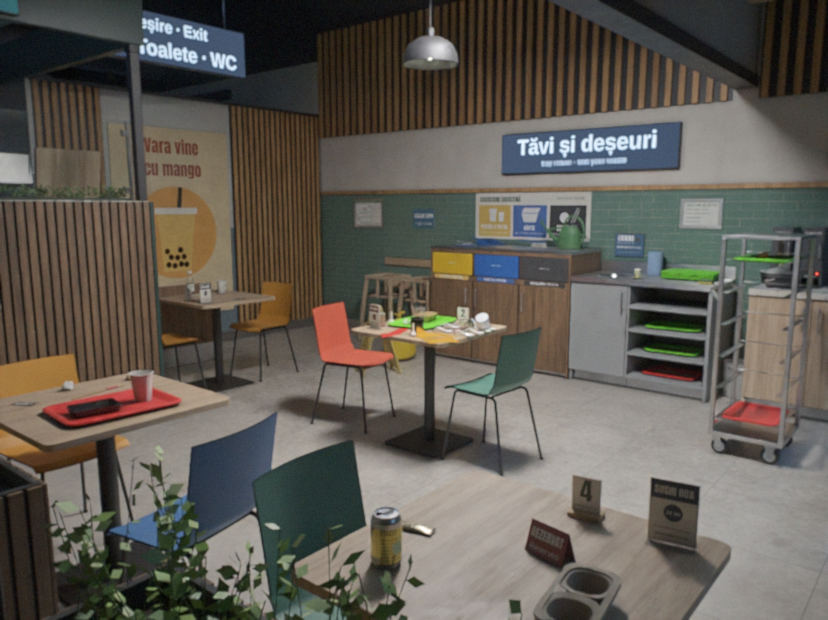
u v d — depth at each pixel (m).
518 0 6.323
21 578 1.867
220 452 2.031
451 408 3.945
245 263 7.589
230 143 7.300
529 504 1.709
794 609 2.517
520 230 6.640
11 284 4.071
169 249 6.864
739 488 3.594
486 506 1.698
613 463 3.943
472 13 6.652
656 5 3.542
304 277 8.304
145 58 5.215
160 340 4.854
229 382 5.695
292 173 7.985
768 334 4.795
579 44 6.032
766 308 4.782
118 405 2.461
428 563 1.428
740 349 5.493
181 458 4.025
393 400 5.222
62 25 4.124
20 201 4.051
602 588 1.298
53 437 2.206
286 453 4.106
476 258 6.299
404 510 1.676
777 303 4.733
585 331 5.685
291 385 5.659
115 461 2.645
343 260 8.257
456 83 6.906
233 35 5.796
